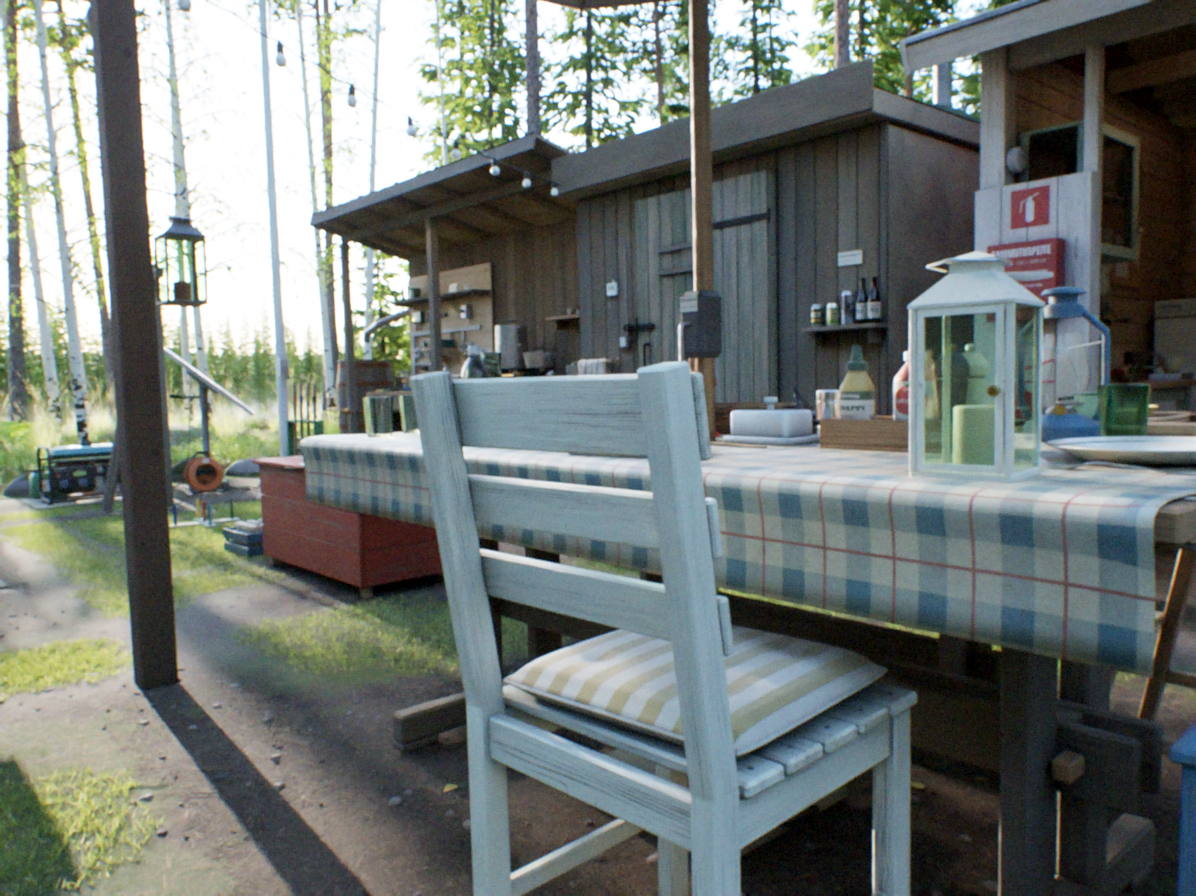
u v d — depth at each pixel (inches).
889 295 170.11
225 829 69.89
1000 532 35.69
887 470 45.18
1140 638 32.27
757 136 180.65
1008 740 48.12
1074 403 60.12
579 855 51.55
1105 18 132.12
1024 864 47.94
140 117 100.09
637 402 35.37
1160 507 31.93
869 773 76.81
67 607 143.31
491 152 241.15
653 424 32.69
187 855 66.10
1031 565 35.03
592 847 52.26
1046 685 48.35
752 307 189.75
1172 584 76.91
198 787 77.40
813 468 46.47
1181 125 204.61
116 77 98.36
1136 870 58.59
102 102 98.22
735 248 192.04
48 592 154.37
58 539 205.72
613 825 53.77
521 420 40.84
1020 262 137.61
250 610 138.48
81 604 145.08
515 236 296.77
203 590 152.74
